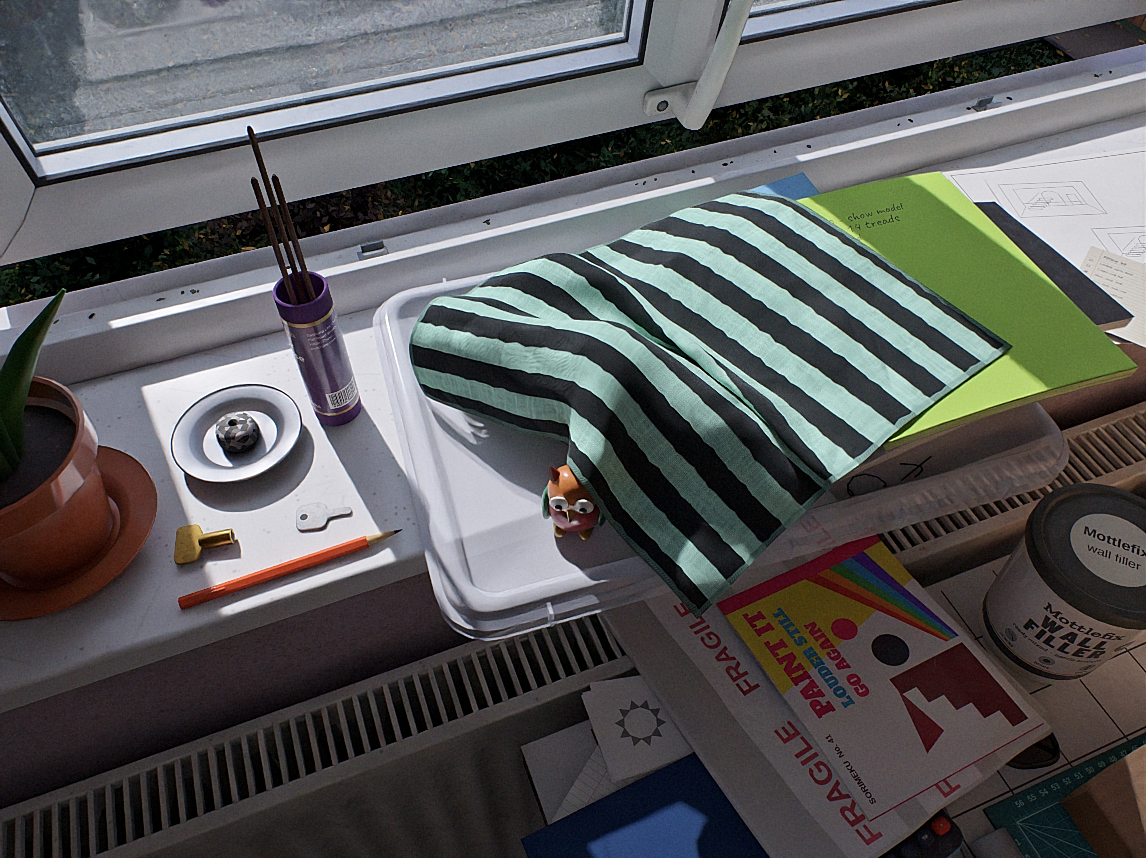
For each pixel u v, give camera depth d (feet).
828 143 2.579
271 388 1.922
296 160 2.221
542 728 2.166
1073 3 2.829
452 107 2.301
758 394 1.667
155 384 1.981
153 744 2.058
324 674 2.118
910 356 1.701
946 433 1.744
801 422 1.661
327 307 1.667
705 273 1.932
